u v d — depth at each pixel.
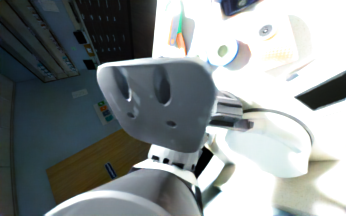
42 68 1.313
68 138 1.080
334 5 0.066
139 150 1.122
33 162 0.831
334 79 0.060
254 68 0.141
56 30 1.232
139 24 1.482
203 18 0.155
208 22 0.153
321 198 0.095
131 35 1.803
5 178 0.657
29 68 1.210
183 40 0.206
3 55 1.027
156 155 0.079
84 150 0.932
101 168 0.889
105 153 0.984
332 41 0.076
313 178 0.116
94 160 0.910
